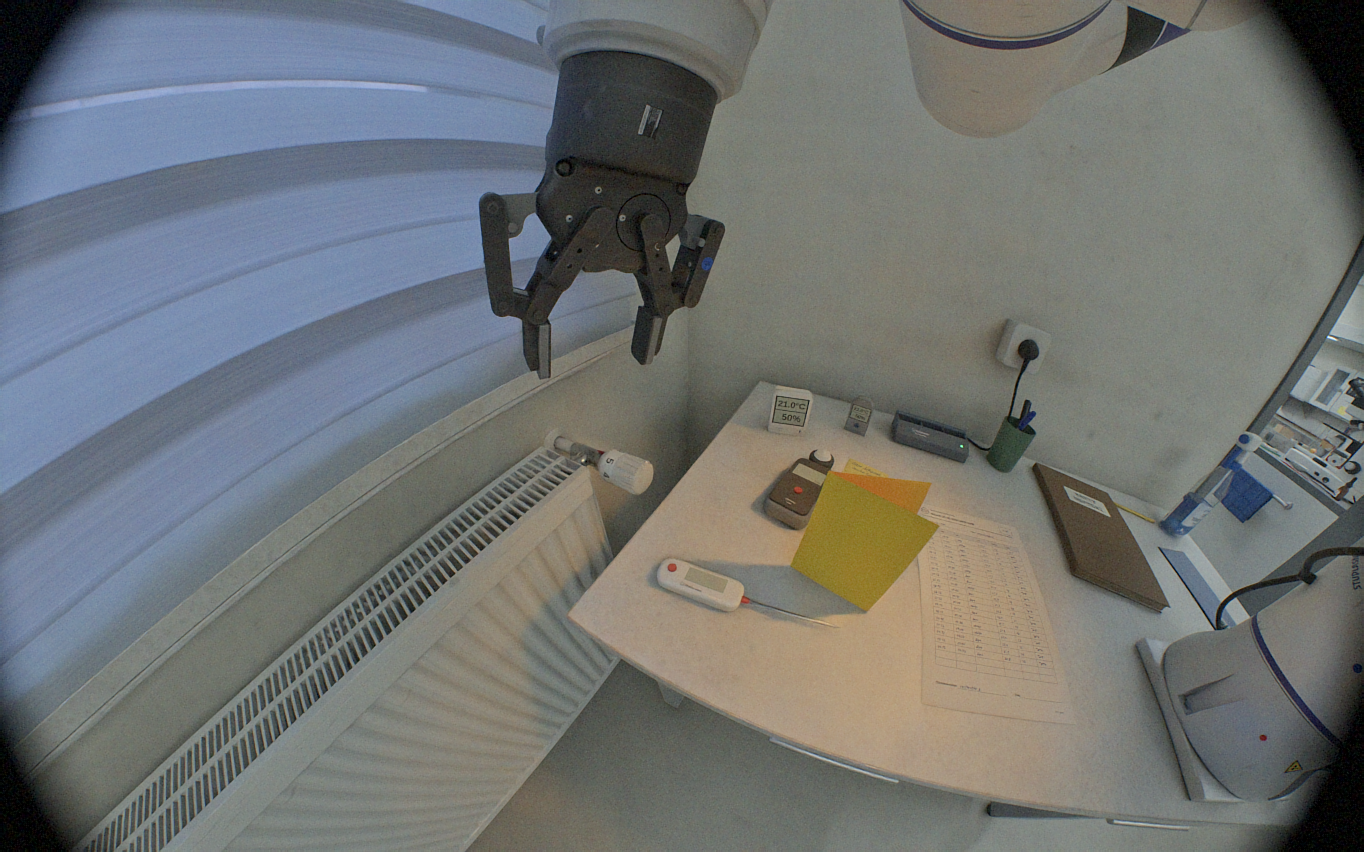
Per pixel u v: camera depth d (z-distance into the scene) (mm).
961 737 142
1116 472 318
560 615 425
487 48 211
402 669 192
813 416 600
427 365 256
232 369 148
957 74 65
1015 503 354
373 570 256
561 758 572
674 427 880
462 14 166
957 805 330
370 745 150
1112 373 275
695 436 966
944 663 202
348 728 136
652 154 96
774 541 361
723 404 852
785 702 208
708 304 721
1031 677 156
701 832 420
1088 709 102
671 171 105
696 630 275
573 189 111
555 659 428
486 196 94
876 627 253
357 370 231
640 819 450
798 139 421
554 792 490
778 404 520
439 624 231
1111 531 237
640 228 134
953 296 428
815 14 252
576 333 471
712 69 75
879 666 219
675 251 634
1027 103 60
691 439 982
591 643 525
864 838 343
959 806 326
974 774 112
